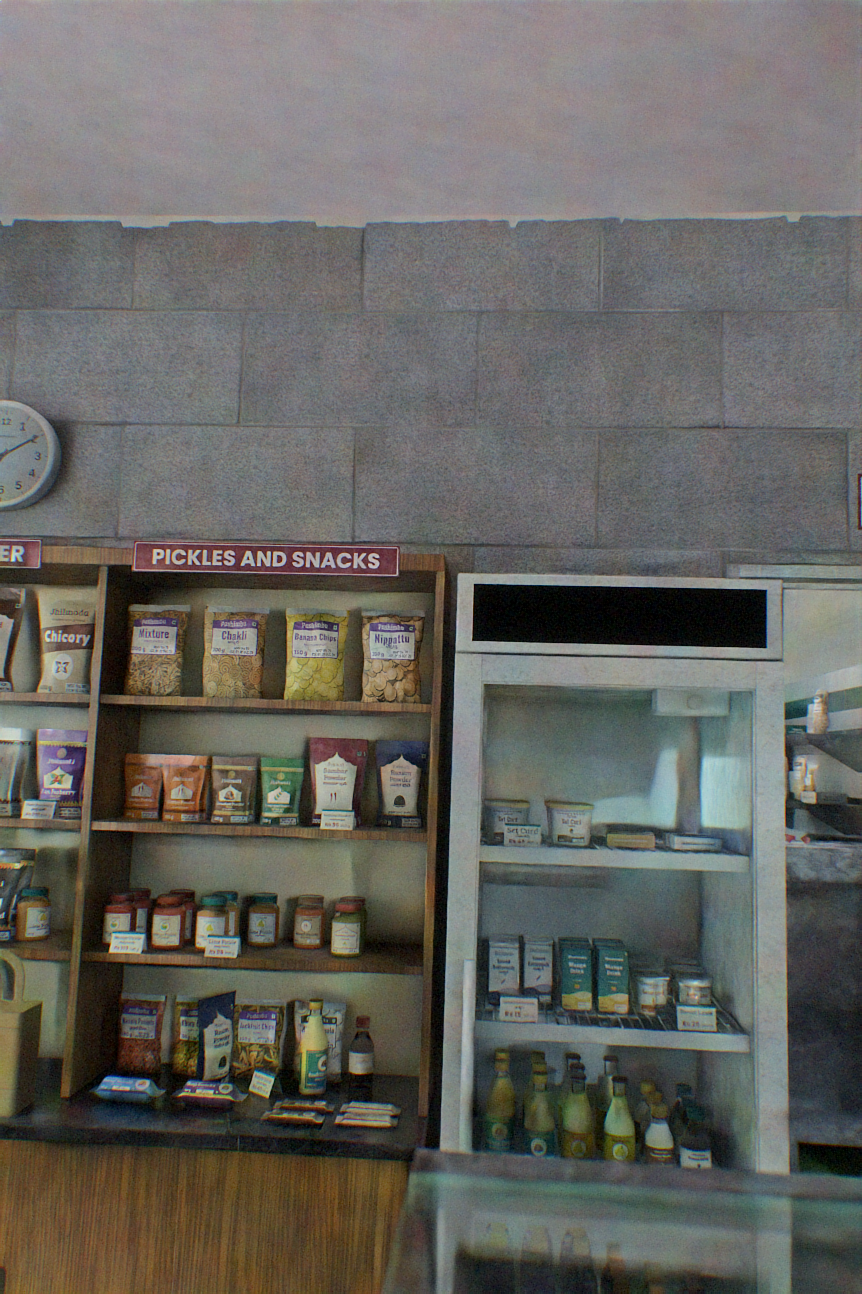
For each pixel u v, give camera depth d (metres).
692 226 2.689
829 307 2.640
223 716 2.614
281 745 2.596
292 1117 2.138
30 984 2.573
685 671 1.934
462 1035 1.837
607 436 2.644
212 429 2.718
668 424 2.637
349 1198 2.058
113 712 2.445
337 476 2.681
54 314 2.783
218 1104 2.212
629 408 2.648
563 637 1.960
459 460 2.663
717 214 2.684
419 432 2.679
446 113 2.311
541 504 2.636
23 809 2.355
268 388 2.720
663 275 2.680
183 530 2.693
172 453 2.719
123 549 2.370
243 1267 2.057
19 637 2.673
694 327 2.659
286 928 2.545
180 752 2.611
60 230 2.809
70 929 2.578
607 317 2.678
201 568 2.349
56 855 2.604
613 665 1.944
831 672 5.153
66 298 2.786
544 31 2.049
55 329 2.778
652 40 2.066
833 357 2.626
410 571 2.326
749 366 2.638
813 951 3.725
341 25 2.051
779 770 1.903
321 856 2.558
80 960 2.296
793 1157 3.657
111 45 2.135
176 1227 2.075
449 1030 1.892
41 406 2.757
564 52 2.106
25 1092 2.192
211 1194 2.077
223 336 2.744
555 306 2.691
